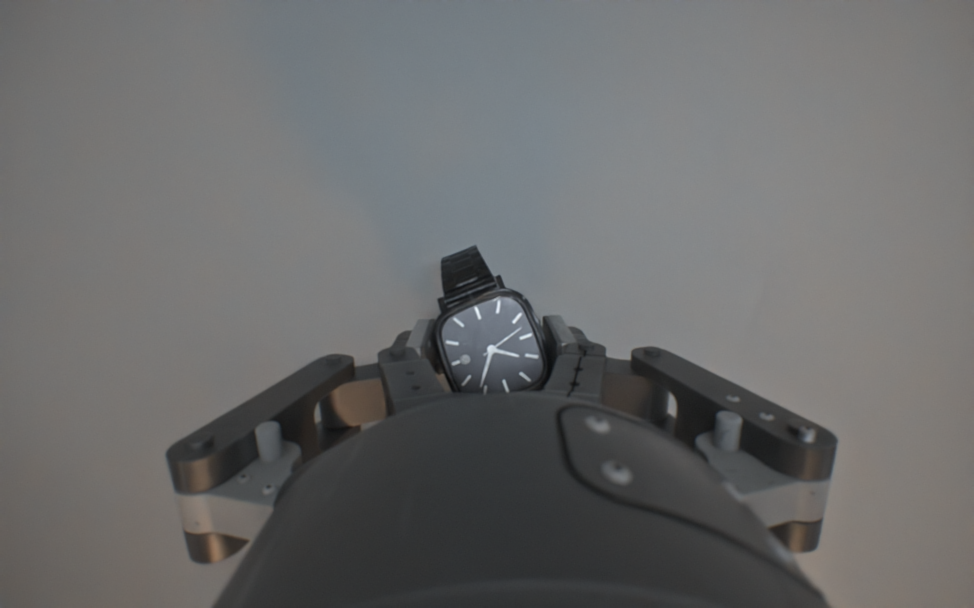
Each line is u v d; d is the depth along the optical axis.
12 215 0.218
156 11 0.206
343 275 0.214
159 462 0.227
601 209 0.207
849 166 0.201
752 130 0.201
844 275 0.205
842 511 0.215
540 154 0.206
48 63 0.210
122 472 0.228
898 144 0.199
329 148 0.209
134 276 0.218
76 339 0.222
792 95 0.199
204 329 0.219
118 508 0.230
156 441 0.226
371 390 0.140
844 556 0.217
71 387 0.225
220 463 0.094
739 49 0.198
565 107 0.203
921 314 0.206
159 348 0.221
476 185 0.208
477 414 0.052
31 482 0.230
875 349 0.208
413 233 0.211
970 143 0.198
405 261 0.213
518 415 0.051
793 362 0.210
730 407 0.105
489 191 0.208
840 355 0.209
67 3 0.208
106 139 0.213
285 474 0.098
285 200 0.212
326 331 0.217
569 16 0.200
